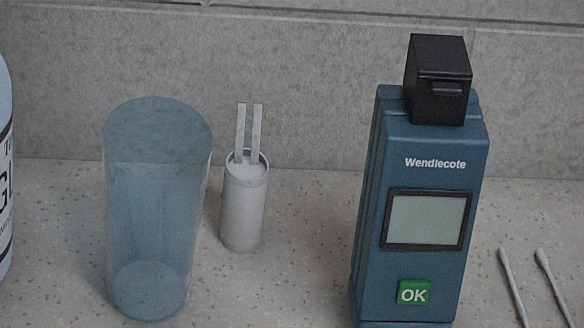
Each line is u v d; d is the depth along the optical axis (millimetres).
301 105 1131
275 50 1103
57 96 1104
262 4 1081
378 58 1116
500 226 1143
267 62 1108
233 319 1040
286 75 1115
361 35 1104
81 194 1107
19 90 1098
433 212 979
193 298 1049
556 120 1163
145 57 1094
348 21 1096
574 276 1115
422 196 971
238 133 1065
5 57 1082
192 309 1041
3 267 1026
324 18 1093
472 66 1128
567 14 1113
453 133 956
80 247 1069
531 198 1171
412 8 1096
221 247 1088
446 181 967
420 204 974
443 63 943
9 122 975
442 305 1023
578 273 1118
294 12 1087
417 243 991
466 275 1101
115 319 1026
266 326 1039
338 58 1112
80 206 1098
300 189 1143
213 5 1077
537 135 1169
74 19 1072
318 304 1061
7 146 980
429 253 998
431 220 982
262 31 1093
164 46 1091
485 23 1109
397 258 997
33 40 1077
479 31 1112
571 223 1156
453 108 952
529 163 1182
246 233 1077
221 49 1097
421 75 936
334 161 1162
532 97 1149
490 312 1077
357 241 1037
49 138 1123
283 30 1094
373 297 1013
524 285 1101
